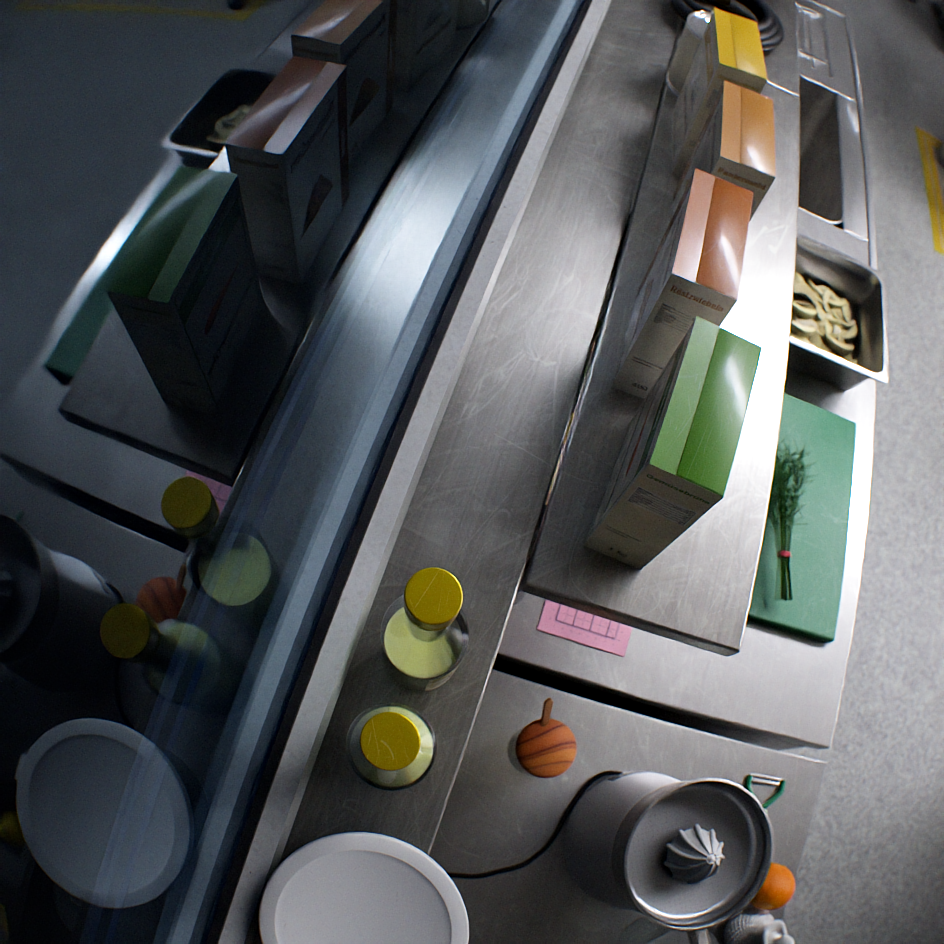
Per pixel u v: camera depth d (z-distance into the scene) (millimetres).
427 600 420
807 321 1268
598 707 1015
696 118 812
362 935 455
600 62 991
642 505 586
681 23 1071
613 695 1066
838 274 1293
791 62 1073
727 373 560
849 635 1088
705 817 753
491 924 884
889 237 2691
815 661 1067
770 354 817
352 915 460
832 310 1290
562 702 1013
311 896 462
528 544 704
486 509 713
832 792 1845
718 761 998
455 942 458
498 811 948
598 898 855
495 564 694
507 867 914
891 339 2474
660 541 631
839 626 1092
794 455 1175
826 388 1258
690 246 606
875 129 2996
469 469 726
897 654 2020
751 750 1007
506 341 784
